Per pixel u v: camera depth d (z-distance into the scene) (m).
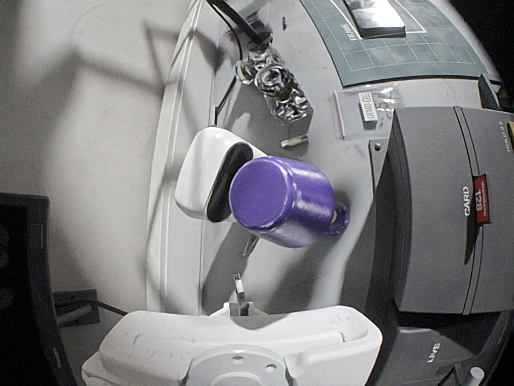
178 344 0.105
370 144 0.148
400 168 0.095
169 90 0.289
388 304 0.120
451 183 0.052
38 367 0.088
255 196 0.067
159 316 0.140
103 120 0.246
